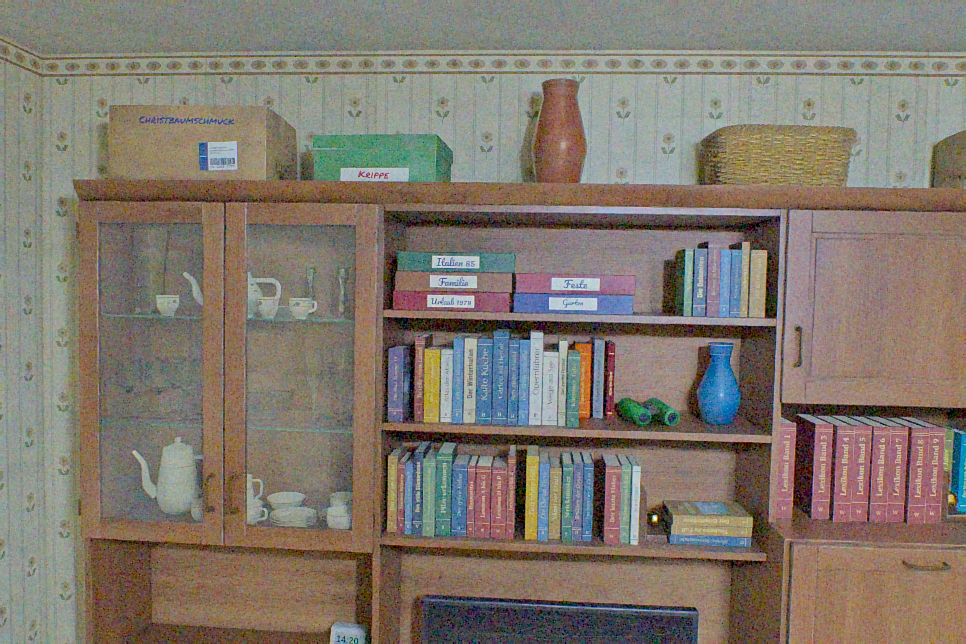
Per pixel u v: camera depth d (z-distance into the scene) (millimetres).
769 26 1891
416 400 1900
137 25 1974
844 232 1746
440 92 2153
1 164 2078
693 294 1825
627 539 1879
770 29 1912
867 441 1819
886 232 1739
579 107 1932
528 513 1892
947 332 1740
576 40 2037
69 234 2255
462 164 2158
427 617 1974
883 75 2061
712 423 1937
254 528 1885
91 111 2233
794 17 1824
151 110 1879
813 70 2074
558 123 1887
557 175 1897
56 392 2281
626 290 1830
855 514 1829
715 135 1863
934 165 2062
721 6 1767
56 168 2249
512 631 1958
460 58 2145
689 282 1830
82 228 1882
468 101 2149
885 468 1814
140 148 1885
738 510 1914
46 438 2290
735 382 1931
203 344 1873
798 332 1764
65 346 2272
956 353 1740
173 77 2209
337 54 2170
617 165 2126
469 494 1894
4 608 2126
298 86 2183
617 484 1857
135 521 1907
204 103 2206
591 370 2082
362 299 1838
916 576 1655
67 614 2312
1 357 2098
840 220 1745
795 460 1968
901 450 1818
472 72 2144
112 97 2226
